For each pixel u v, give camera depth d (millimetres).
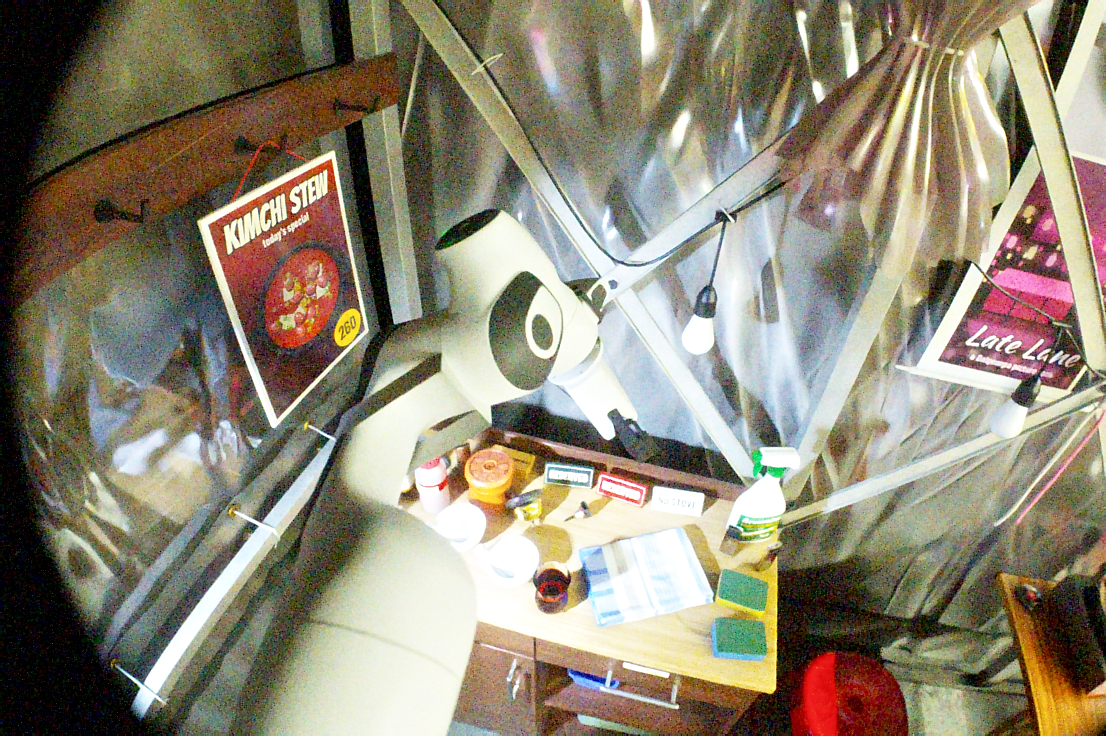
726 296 1425
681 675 952
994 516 1681
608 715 1232
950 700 1660
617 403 604
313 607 250
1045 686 1025
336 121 806
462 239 462
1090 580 1155
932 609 1940
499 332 425
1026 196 843
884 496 1704
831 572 1985
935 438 1550
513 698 1136
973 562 1829
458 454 1168
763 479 1067
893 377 1446
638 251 979
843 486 1714
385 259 1130
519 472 1209
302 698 218
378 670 236
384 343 472
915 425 1519
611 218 2591
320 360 831
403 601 262
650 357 1594
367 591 258
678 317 1494
